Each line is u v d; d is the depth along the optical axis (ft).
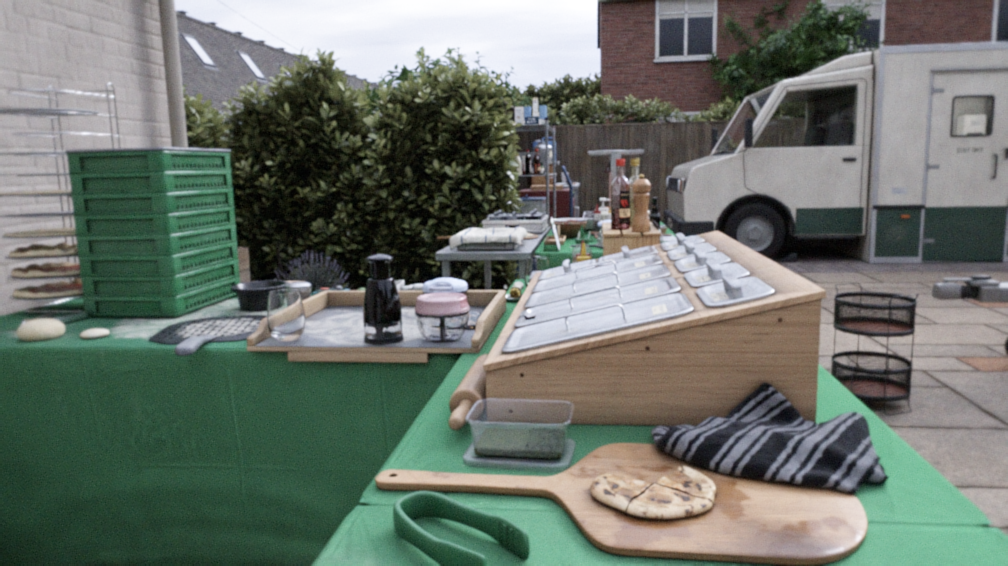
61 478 6.201
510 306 7.172
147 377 5.855
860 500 2.930
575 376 3.825
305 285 6.970
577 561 2.530
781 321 3.648
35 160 9.674
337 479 5.863
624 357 3.777
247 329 6.349
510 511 2.908
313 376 5.672
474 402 3.898
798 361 3.671
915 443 9.735
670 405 3.787
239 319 6.805
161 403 5.898
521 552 2.539
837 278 23.327
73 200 6.876
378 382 5.616
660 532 2.634
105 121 11.052
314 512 5.946
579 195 39.232
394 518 2.732
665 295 4.349
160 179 6.743
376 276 5.532
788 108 40.297
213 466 5.979
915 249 26.147
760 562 2.475
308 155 17.992
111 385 5.916
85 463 6.130
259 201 18.362
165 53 12.139
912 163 25.707
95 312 7.033
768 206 26.954
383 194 17.228
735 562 2.499
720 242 6.033
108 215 6.856
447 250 12.199
